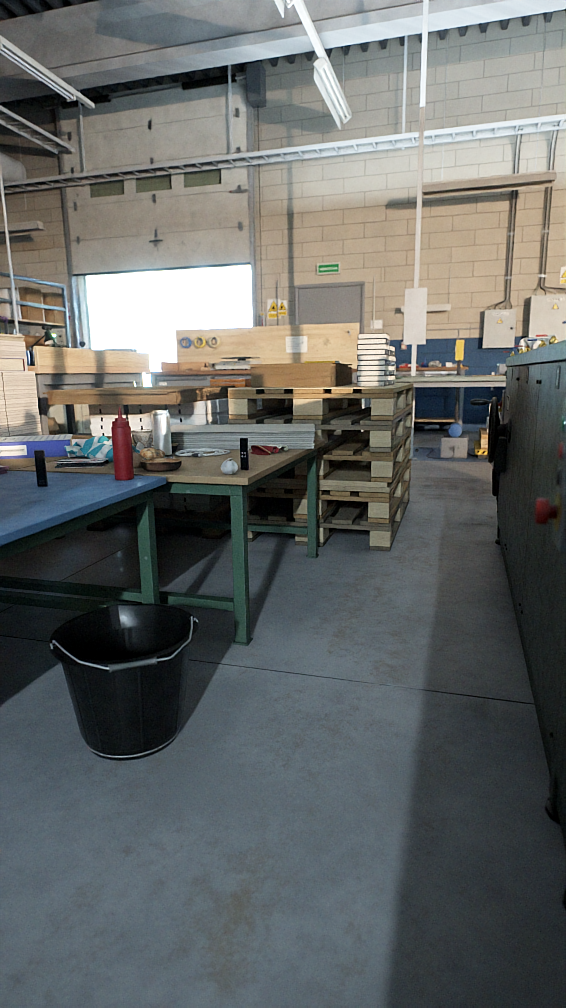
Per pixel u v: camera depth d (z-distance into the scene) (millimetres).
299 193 8624
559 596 1157
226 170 8756
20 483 1720
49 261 9949
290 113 8428
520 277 8070
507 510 2426
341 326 5718
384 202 8338
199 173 8957
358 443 3137
